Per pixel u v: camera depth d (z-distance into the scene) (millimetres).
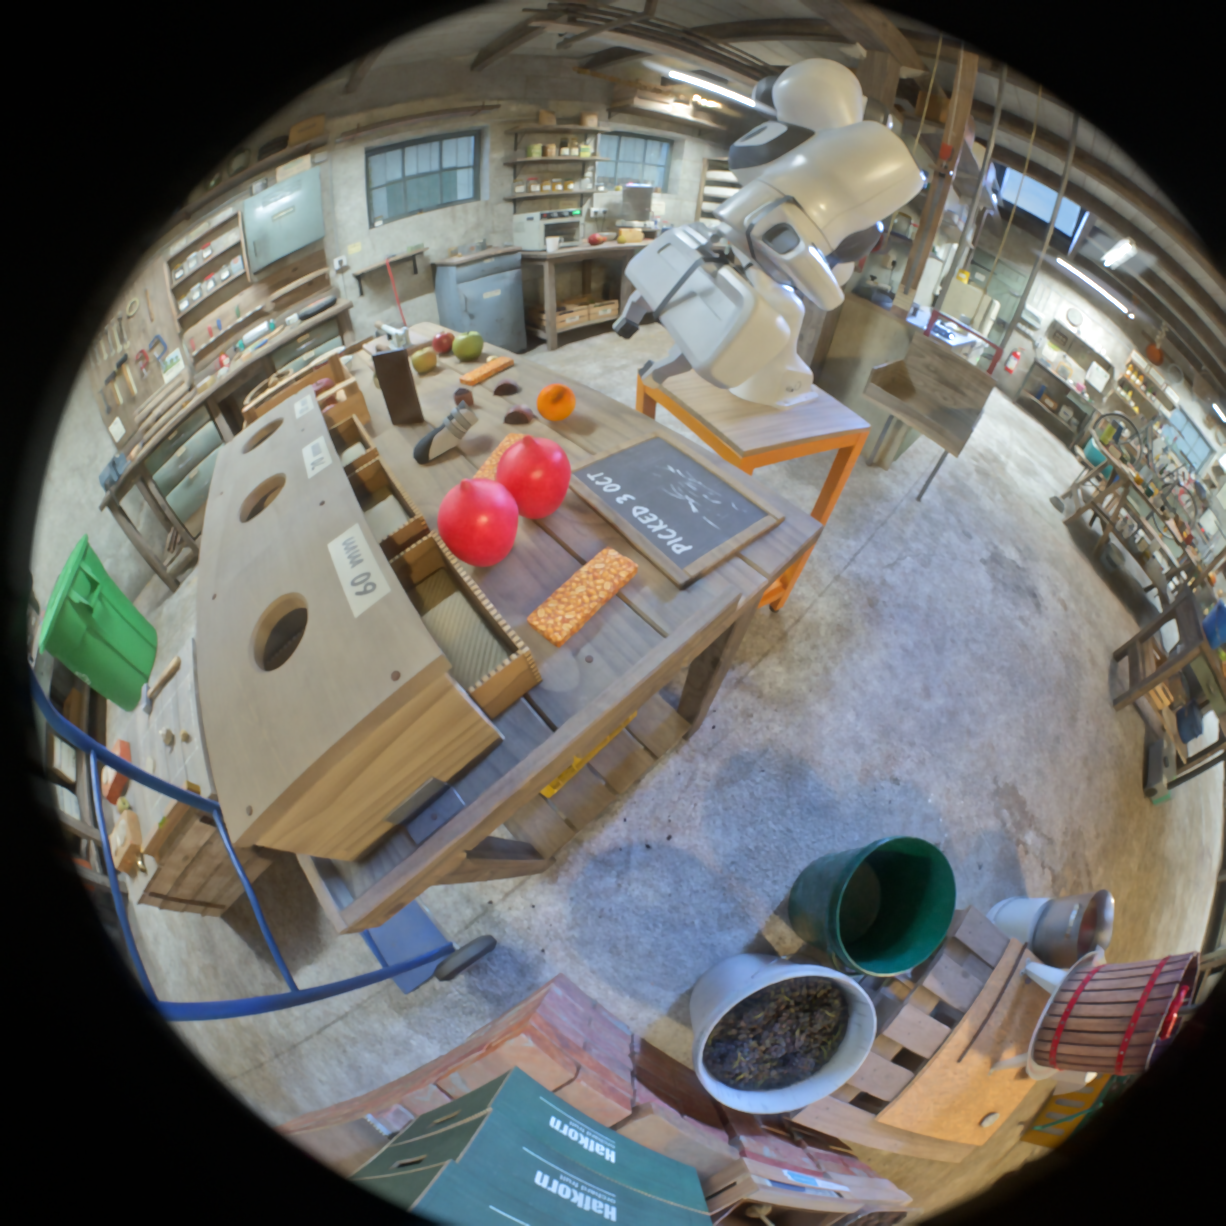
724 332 232
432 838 239
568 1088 324
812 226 183
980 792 1101
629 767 944
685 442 573
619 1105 314
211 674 158
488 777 303
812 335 1596
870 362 1685
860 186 146
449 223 1532
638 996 738
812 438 721
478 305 1916
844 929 860
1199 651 760
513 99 841
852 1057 438
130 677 645
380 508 430
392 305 1743
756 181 171
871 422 1916
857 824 1041
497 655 344
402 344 763
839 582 1529
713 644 700
